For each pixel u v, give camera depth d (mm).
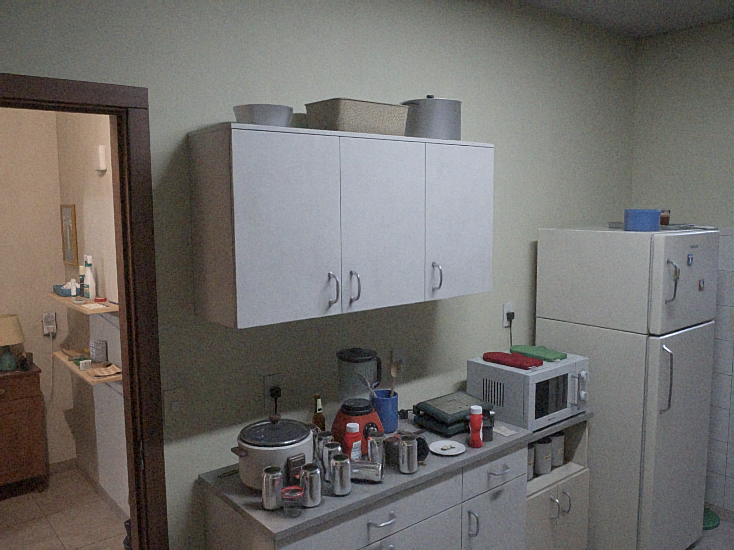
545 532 2840
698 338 3049
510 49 3108
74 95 1850
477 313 3108
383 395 2672
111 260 3378
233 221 1891
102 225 3454
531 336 3409
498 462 2477
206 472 2218
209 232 2019
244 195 1901
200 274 2095
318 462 2236
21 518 3609
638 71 3872
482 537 2451
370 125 2255
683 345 2948
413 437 2225
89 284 3411
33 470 3854
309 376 2490
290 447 2016
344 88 2486
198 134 2030
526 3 3155
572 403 2880
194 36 2081
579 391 2847
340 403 2601
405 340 2809
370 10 2537
